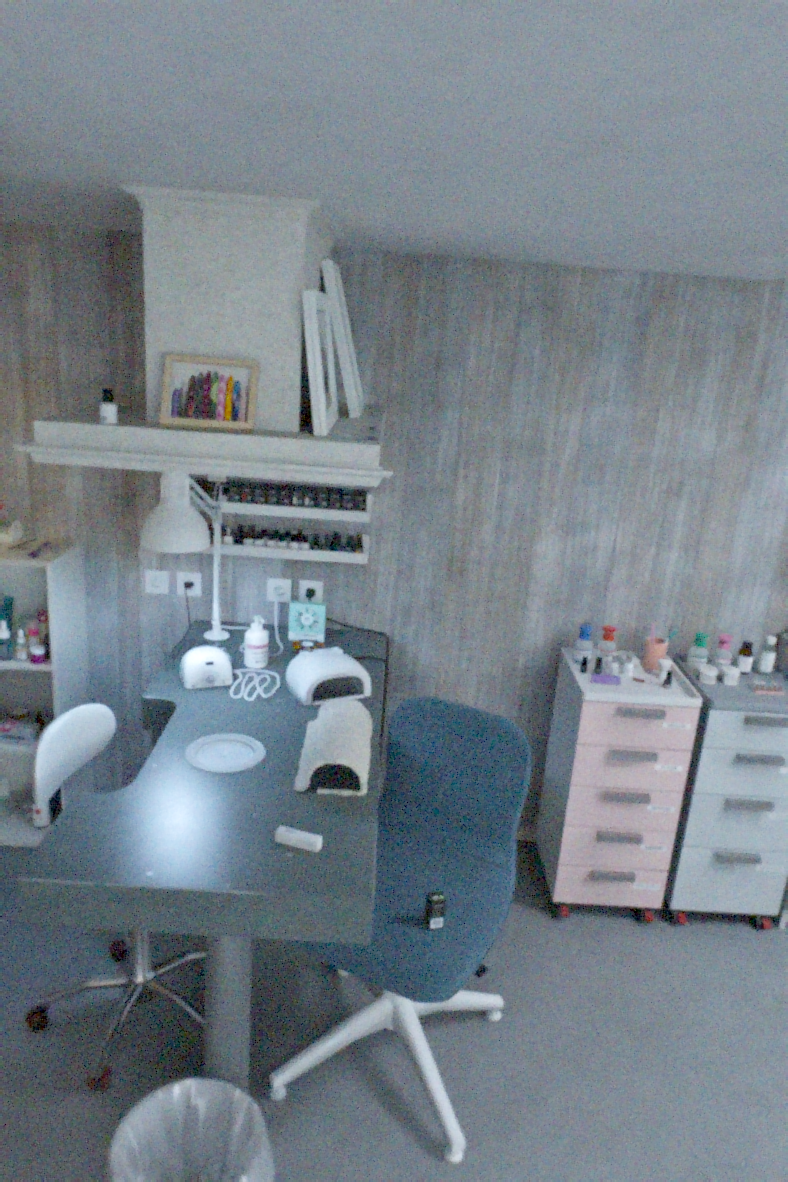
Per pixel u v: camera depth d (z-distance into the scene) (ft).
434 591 9.633
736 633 9.786
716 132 2.838
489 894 6.765
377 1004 7.059
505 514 9.363
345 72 2.470
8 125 3.615
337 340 6.582
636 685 8.854
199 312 5.466
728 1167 6.554
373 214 5.683
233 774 6.521
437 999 5.847
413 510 9.349
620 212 4.770
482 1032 7.641
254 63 2.449
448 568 9.550
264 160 3.986
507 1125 6.764
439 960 6.046
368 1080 7.072
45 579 9.521
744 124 2.711
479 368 8.890
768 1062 7.550
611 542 9.459
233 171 4.366
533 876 9.893
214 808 6.057
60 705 9.088
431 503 9.325
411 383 8.937
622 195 4.207
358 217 5.910
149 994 7.360
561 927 9.075
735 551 9.490
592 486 9.268
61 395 8.974
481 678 9.957
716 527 9.407
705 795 8.745
